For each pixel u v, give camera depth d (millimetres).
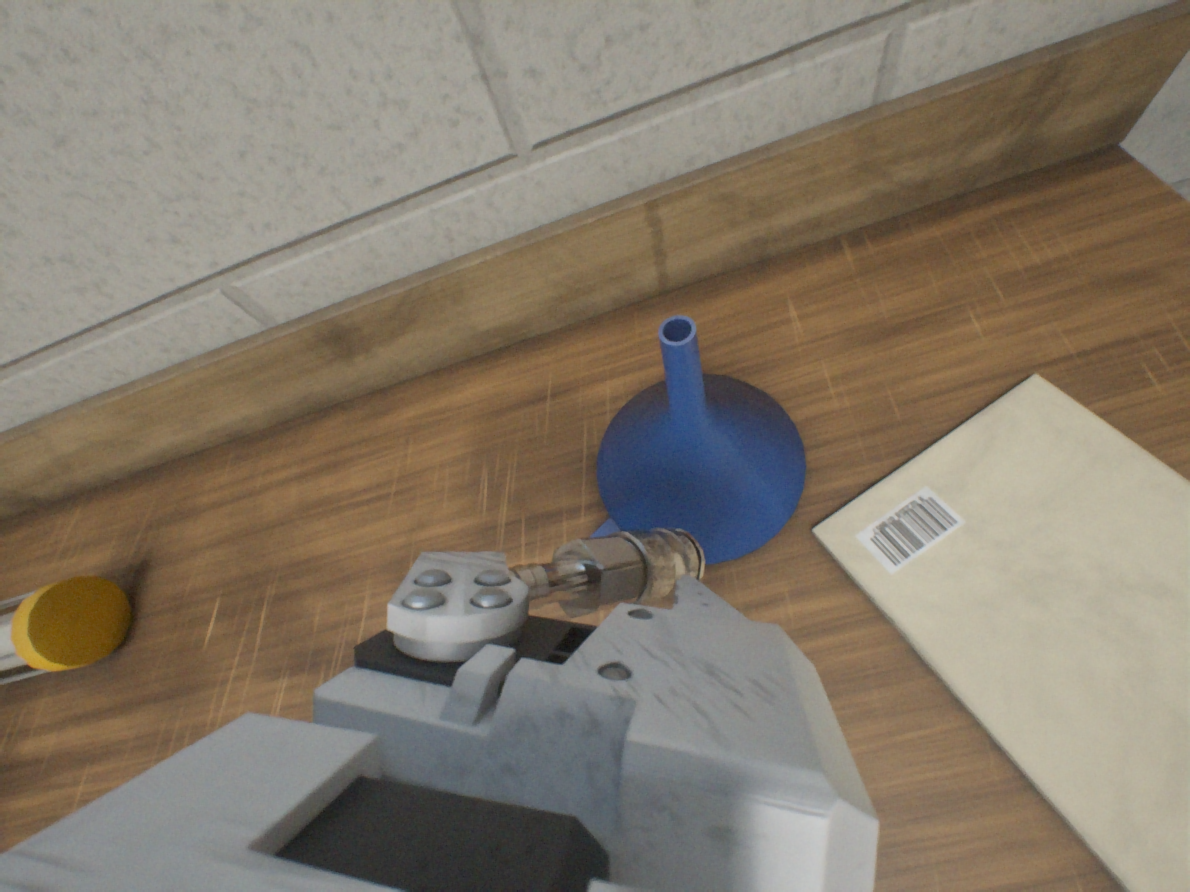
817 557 244
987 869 180
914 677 212
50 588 300
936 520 232
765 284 324
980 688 201
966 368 265
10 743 321
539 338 355
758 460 238
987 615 211
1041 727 190
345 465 350
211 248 263
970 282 287
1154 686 186
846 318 298
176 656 316
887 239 315
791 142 264
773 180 278
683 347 170
